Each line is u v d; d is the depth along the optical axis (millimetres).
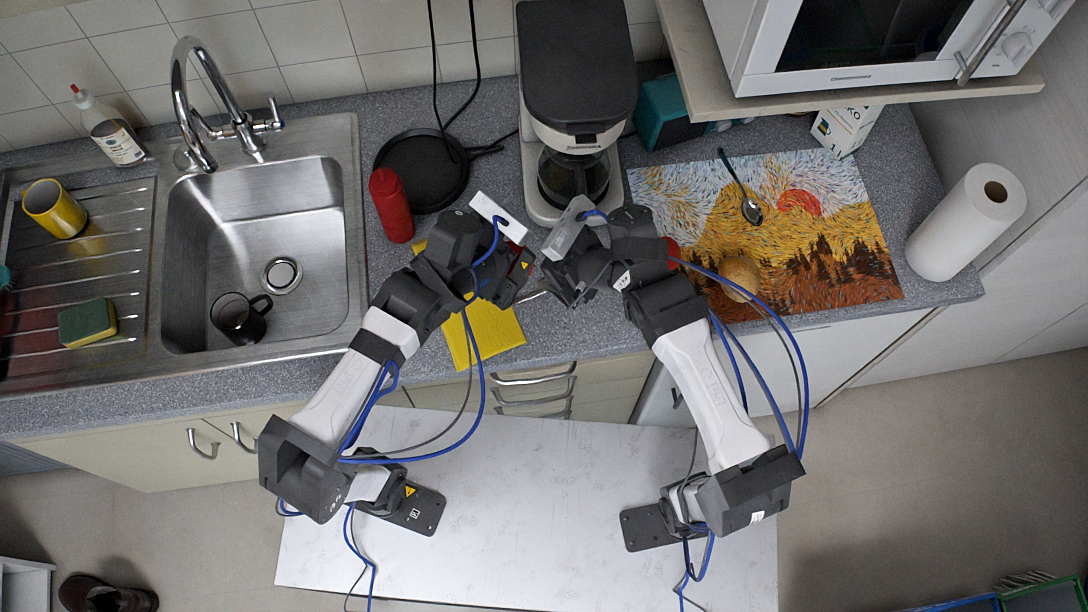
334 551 1210
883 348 1679
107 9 1165
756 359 1587
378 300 895
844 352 1653
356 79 1444
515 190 1404
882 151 1460
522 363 1285
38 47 1202
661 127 1342
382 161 1406
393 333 879
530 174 1371
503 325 1298
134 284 1320
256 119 1457
